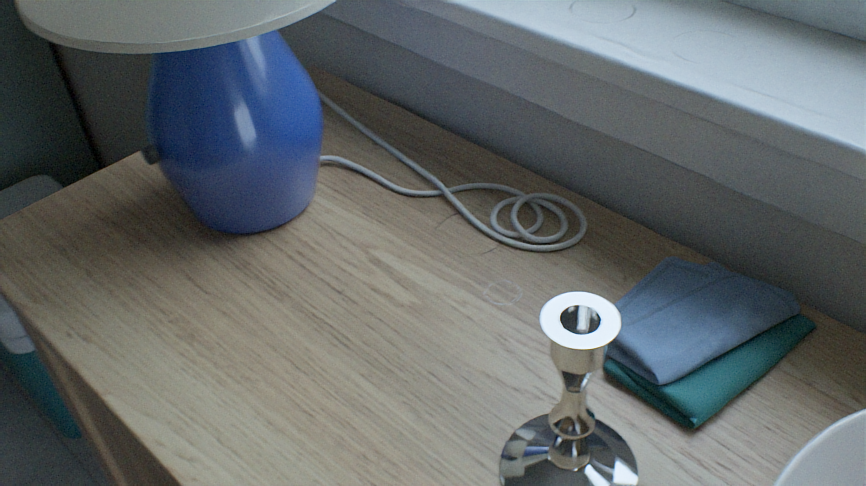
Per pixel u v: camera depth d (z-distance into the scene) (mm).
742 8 689
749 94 587
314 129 702
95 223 760
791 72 607
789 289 665
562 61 673
